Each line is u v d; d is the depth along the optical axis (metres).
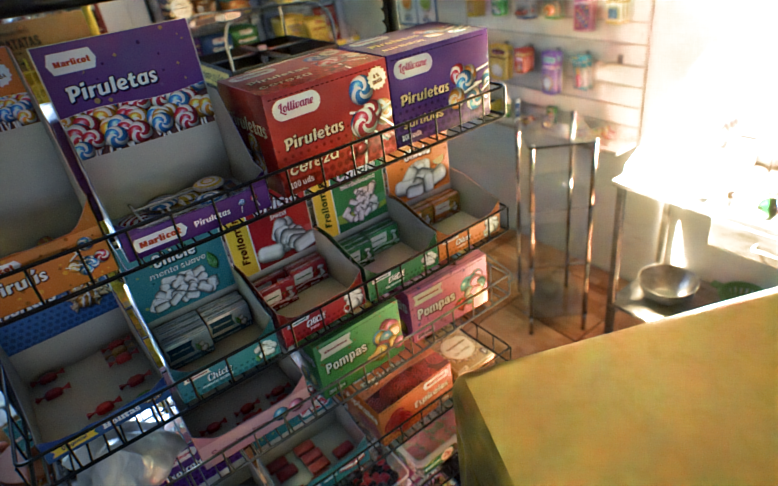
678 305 2.507
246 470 1.096
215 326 0.893
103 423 0.717
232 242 0.920
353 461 1.083
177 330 0.874
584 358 0.829
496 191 3.668
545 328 2.815
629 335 0.860
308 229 1.008
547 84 2.839
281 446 1.130
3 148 0.668
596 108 2.761
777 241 1.837
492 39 3.137
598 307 2.902
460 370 1.253
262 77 0.805
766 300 0.888
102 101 0.736
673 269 2.609
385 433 1.118
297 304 0.974
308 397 0.931
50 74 0.692
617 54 2.552
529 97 3.088
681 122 2.384
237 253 0.933
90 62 0.712
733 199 1.963
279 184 0.789
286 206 0.774
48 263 0.623
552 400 0.770
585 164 2.980
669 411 0.730
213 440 0.878
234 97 0.788
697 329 0.851
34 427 0.760
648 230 2.820
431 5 3.454
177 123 0.803
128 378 0.859
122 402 0.815
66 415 0.806
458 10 3.286
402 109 0.879
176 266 0.874
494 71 3.108
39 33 1.668
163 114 0.787
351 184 1.029
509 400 0.779
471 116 0.971
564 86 2.866
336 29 4.124
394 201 1.071
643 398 0.753
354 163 0.822
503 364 0.851
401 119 0.885
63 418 0.801
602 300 2.947
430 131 0.929
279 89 0.733
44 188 0.709
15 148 0.675
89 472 0.828
